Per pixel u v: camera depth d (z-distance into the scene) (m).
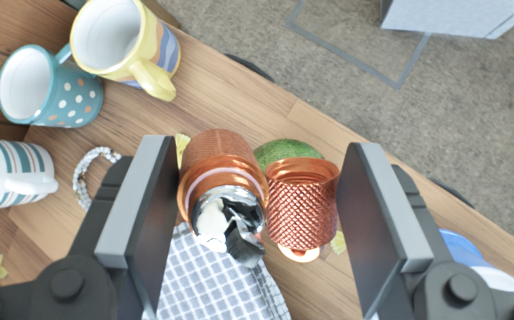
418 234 0.057
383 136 1.188
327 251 0.338
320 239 0.095
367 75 1.202
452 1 0.892
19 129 0.417
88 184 0.388
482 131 1.123
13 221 0.410
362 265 0.069
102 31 0.327
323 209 0.092
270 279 0.336
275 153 0.244
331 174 0.100
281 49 1.259
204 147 0.084
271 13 1.268
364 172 0.071
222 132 0.095
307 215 0.091
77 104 0.338
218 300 0.291
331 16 1.227
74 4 0.389
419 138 1.165
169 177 0.077
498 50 1.114
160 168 0.068
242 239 0.062
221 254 0.294
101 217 0.061
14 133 0.412
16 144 0.351
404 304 0.052
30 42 0.359
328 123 0.341
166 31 0.328
